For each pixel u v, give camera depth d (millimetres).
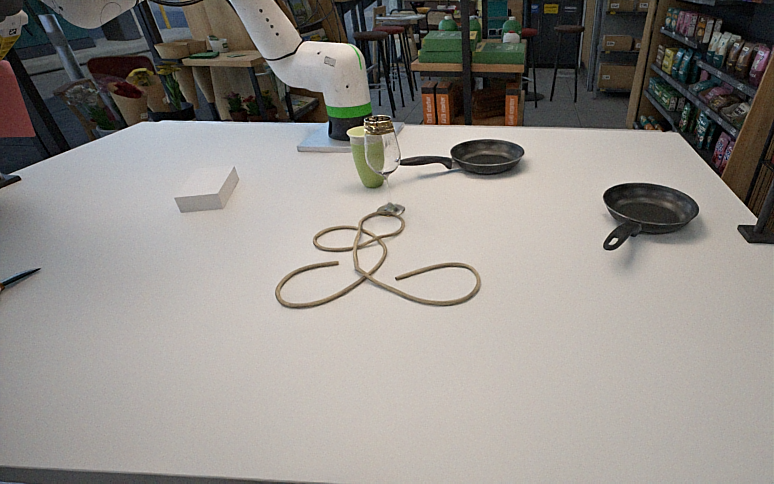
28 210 981
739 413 547
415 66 2033
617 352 633
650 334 665
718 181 1148
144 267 800
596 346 643
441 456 496
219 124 1530
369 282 768
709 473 481
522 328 674
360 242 878
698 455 499
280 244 870
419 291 748
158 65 2357
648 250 862
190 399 556
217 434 515
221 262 816
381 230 918
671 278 785
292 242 876
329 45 1238
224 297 729
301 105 3193
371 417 538
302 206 1008
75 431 517
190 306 709
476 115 2347
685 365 613
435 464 488
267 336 653
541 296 739
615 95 5435
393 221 951
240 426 525
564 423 534
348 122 1314
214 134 1439
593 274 793
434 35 2079
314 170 1186
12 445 501
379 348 636
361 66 1265
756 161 2159
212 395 562
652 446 508
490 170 1140
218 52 2440
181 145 1348
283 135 1433
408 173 1171
